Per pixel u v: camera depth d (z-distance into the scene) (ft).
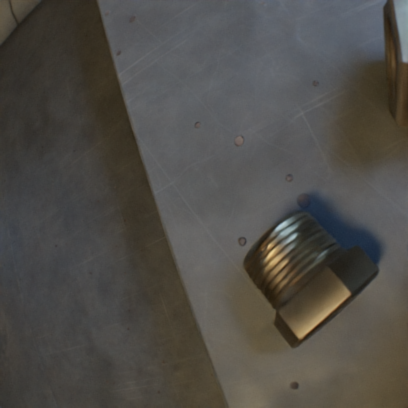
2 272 1.913
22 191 1.866
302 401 0.342
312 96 0.375
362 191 0.342
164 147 0.460
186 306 1.307
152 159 0.467
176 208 0.442
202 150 0.434
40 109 1.875
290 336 0.287
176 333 1.315
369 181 0.339
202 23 0.455
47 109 1.839
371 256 0.330
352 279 0.261
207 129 0.434
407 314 0.304
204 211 0.424
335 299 0.255
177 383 1.290
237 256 0.399
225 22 0.438
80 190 1.627
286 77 0.392
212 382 1.223
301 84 0.382
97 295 1.517
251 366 0.376
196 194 0.431
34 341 1.720
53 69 1.872
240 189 0.406
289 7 0.396
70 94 1.754
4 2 1.986
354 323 0.330
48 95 1.855
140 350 1.384
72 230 1.627
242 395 0.376
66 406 1.576
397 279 0.314
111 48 0.534
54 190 1.721
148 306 1.385
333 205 0.355
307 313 0.265
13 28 2.261
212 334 0.403
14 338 1.820
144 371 1.366
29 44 2.085
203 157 0.432
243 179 0.405
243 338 0.385
